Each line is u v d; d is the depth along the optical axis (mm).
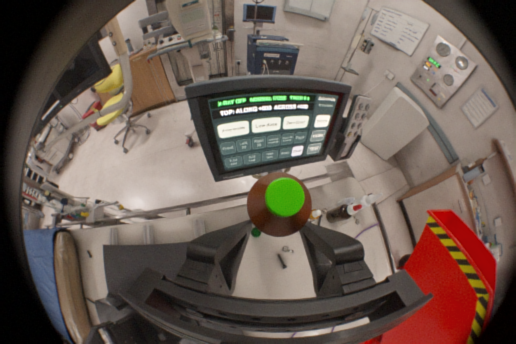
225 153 241
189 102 153
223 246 71
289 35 1476
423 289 292
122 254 183
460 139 556
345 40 1554
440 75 529
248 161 273
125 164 1098
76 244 140
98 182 922
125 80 229
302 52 1792
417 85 914
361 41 1043
